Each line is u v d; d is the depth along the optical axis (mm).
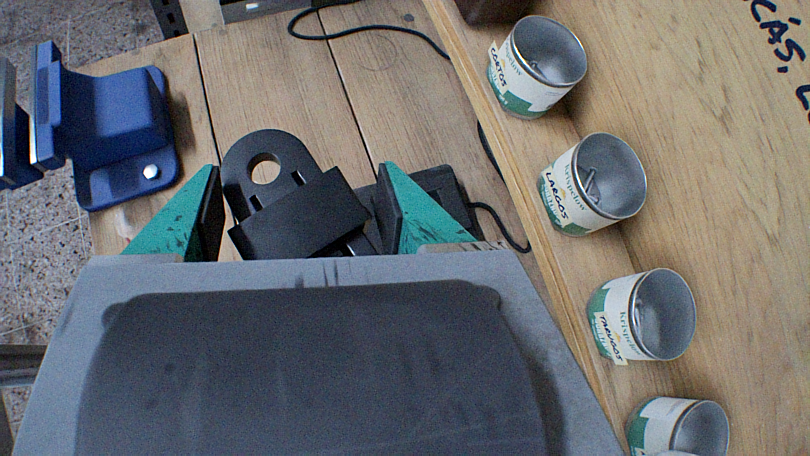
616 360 295
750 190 225
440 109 548
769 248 220
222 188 142
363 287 54
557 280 325
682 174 275
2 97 310
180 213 111
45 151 311
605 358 323
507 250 89
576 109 361
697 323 293
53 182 1218
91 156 393
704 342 289
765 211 217
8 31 1284
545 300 516
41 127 315
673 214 293
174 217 109
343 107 520
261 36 521
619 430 296
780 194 204
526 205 337
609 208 340
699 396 302
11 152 317
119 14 1411
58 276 1157
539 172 350
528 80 311
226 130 481
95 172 421
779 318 221
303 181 148
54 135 321
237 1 687
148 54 482
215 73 495
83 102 361
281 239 132
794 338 211
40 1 1345
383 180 141
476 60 348
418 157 525
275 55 518
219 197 136
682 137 265
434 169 472
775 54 180
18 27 1298
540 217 324
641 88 286
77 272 1176
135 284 68
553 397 61
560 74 354
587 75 334
